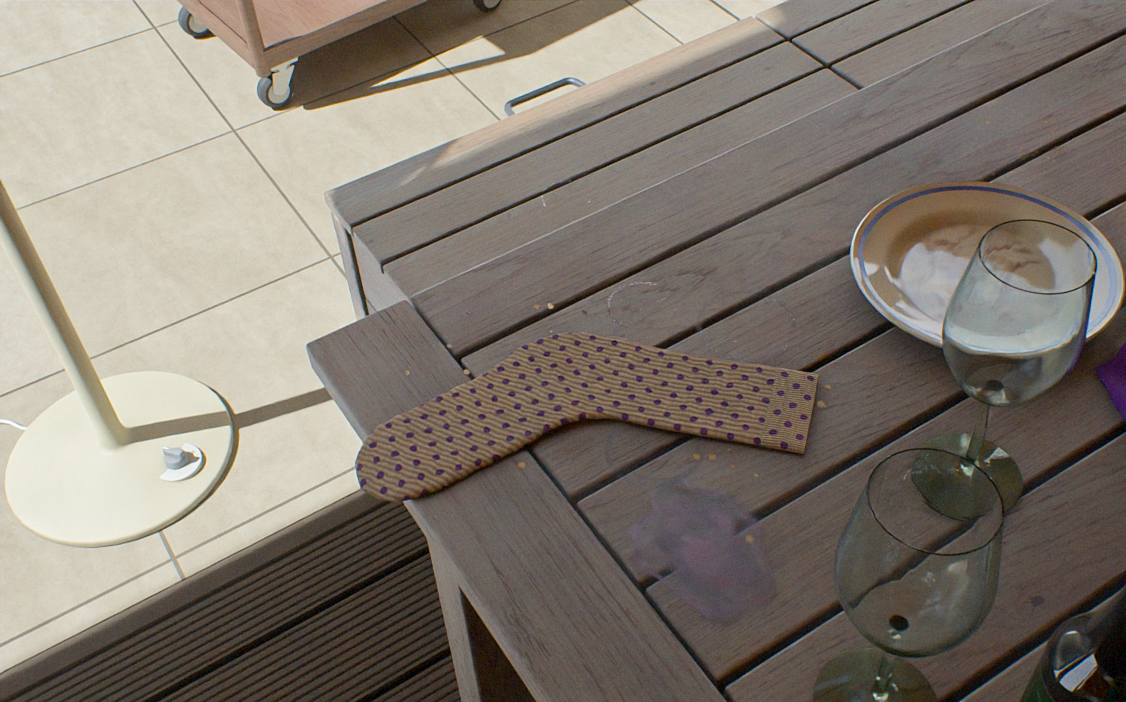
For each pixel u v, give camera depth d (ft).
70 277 6.983
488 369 3.004
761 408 2.853
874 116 3.645
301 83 8.250
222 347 6.547
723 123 5.294
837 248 3.255
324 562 5.570
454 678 5.134
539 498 2.719
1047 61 3.791
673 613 2.506
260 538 5.671
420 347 3.062
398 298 4.824
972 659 2.410
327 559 5.577
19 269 5.075
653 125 5.306
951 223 3.264
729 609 2.507
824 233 3.299
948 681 2.379
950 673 2.391
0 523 5.802
